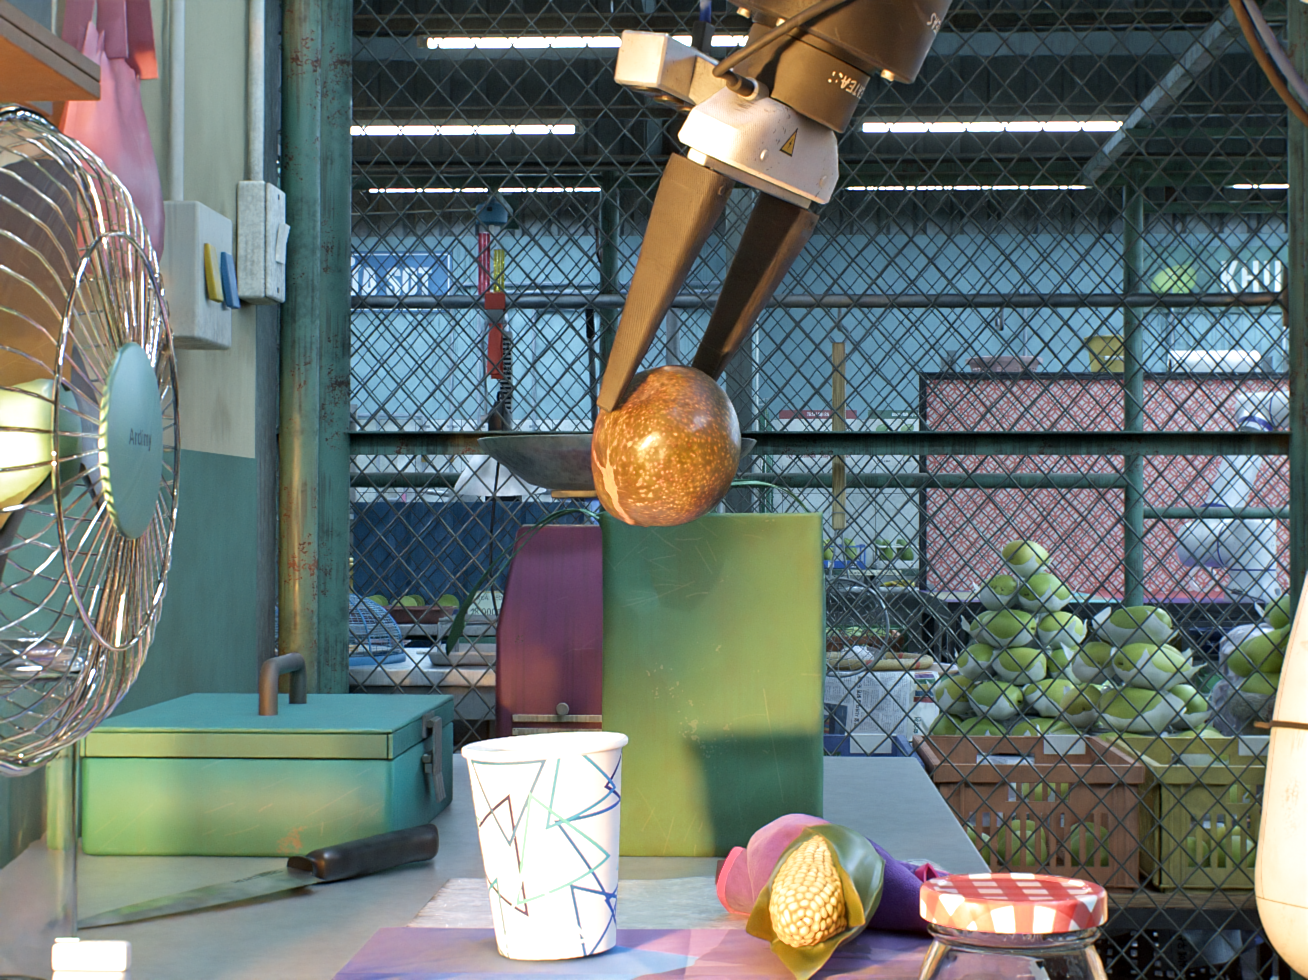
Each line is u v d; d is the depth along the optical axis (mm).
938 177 6841
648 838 1513
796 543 1514
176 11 1932
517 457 1950
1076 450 3693
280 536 2367
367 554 6959
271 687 1603
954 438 3703
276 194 2235
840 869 1126
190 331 1871
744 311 1080
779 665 1512
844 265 11779
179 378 1998
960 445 3702
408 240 11891
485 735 3893
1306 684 1203
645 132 10886
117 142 1611
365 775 1505
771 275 1077
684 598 1517
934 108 9207
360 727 1512
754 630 1514
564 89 11916
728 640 1515
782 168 1020
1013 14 7522
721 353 1084
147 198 1665
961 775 3699
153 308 924
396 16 7621
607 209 6882
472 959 1152
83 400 972
